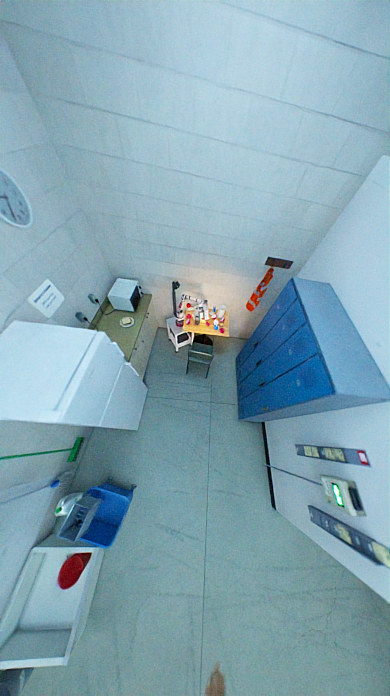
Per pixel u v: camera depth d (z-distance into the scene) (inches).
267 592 65.24
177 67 36.78
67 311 60.58
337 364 39.31
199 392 104.31
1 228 38.37
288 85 37.85
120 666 52.64
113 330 78.03
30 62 37.29
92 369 41.08
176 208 59.75
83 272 66.46
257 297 90.46
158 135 45.34
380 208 45.02
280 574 68.31
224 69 36.65
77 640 51.04
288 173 50.25
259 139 44.90
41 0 31.78
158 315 114.76
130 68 37.20
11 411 31.87
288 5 30.91
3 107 36.28
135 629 56.54
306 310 48.69
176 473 80.87
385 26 31.96
